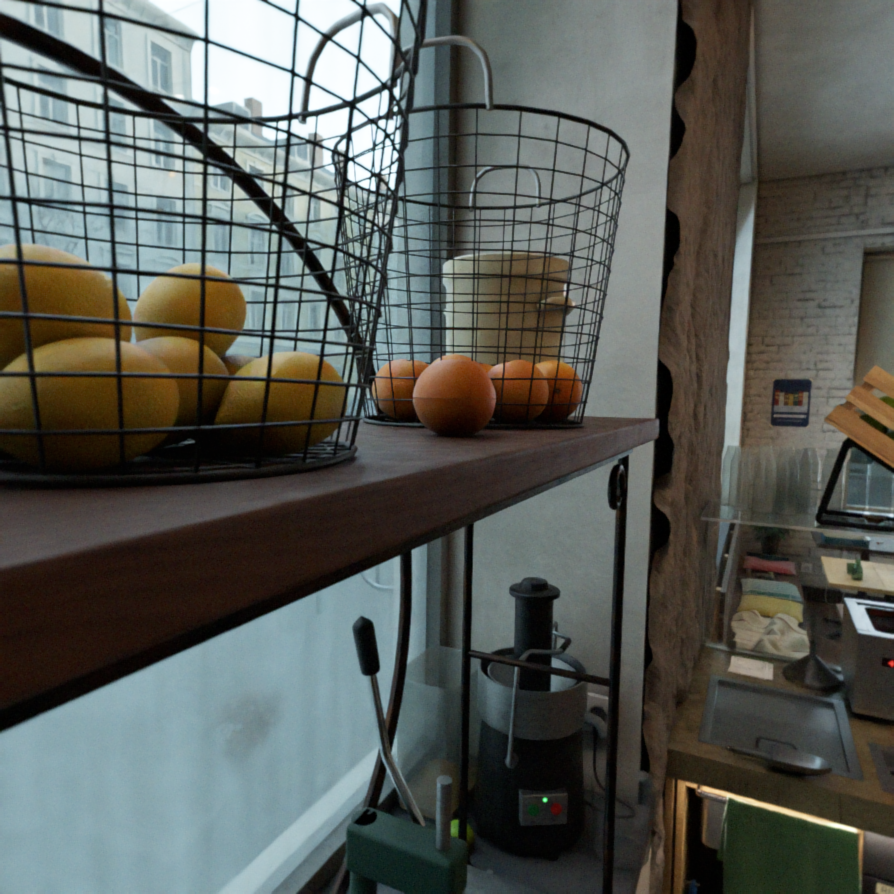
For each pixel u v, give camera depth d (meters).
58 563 0.162
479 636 1.582
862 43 3.598
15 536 0.179
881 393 5.812
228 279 0.267
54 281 0.286
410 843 0.780
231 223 0.263
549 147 1.421
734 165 2.491
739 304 5.393
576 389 0.776
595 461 0.680
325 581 0.316
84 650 0.169
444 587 1.591
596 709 1.444
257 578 0.225
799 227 5.784
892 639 1.694
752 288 5.974
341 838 1.260
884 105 4.351
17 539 0.176
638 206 1.350
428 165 1.505
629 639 1.424
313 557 0.253
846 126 4.683
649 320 1.357
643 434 0.946
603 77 1.362
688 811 1.744
